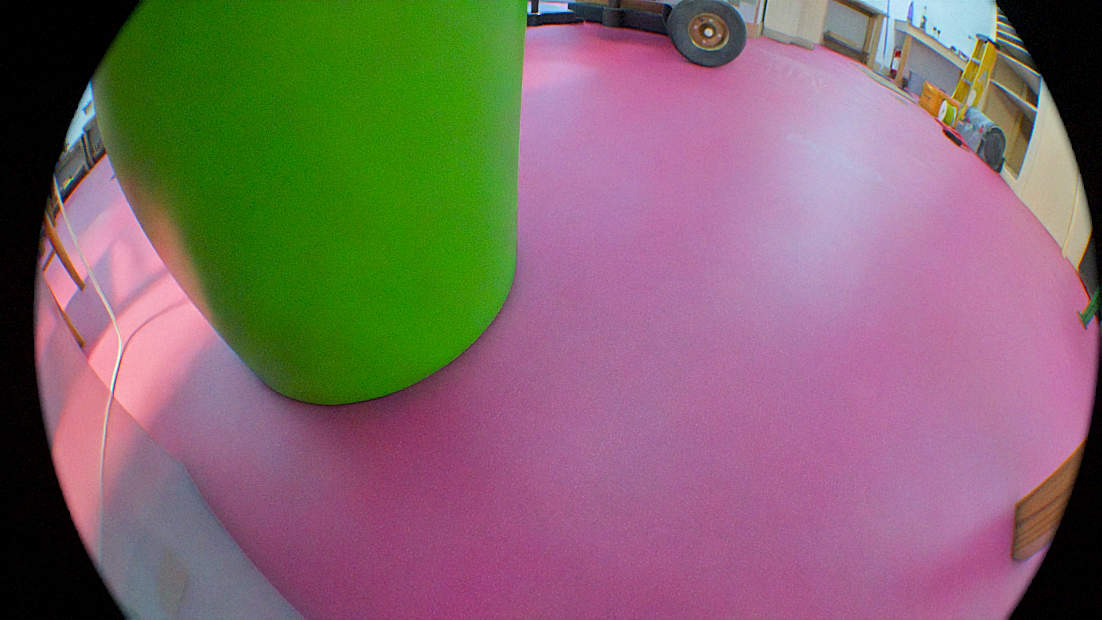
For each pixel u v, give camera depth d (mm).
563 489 267
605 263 418
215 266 158
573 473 275
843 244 474
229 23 75
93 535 115
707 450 287
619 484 270
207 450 249
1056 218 922
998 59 1067
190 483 223
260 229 153
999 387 310
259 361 239
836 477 265
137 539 159
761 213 502
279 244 165
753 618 199
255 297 183
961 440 270
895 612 173
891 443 280
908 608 171
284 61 105
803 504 253
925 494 240
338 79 127
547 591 219
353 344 243
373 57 131
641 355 344
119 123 71
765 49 1703
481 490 263
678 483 270
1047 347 359
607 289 393
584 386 322
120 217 573
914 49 2673
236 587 178
